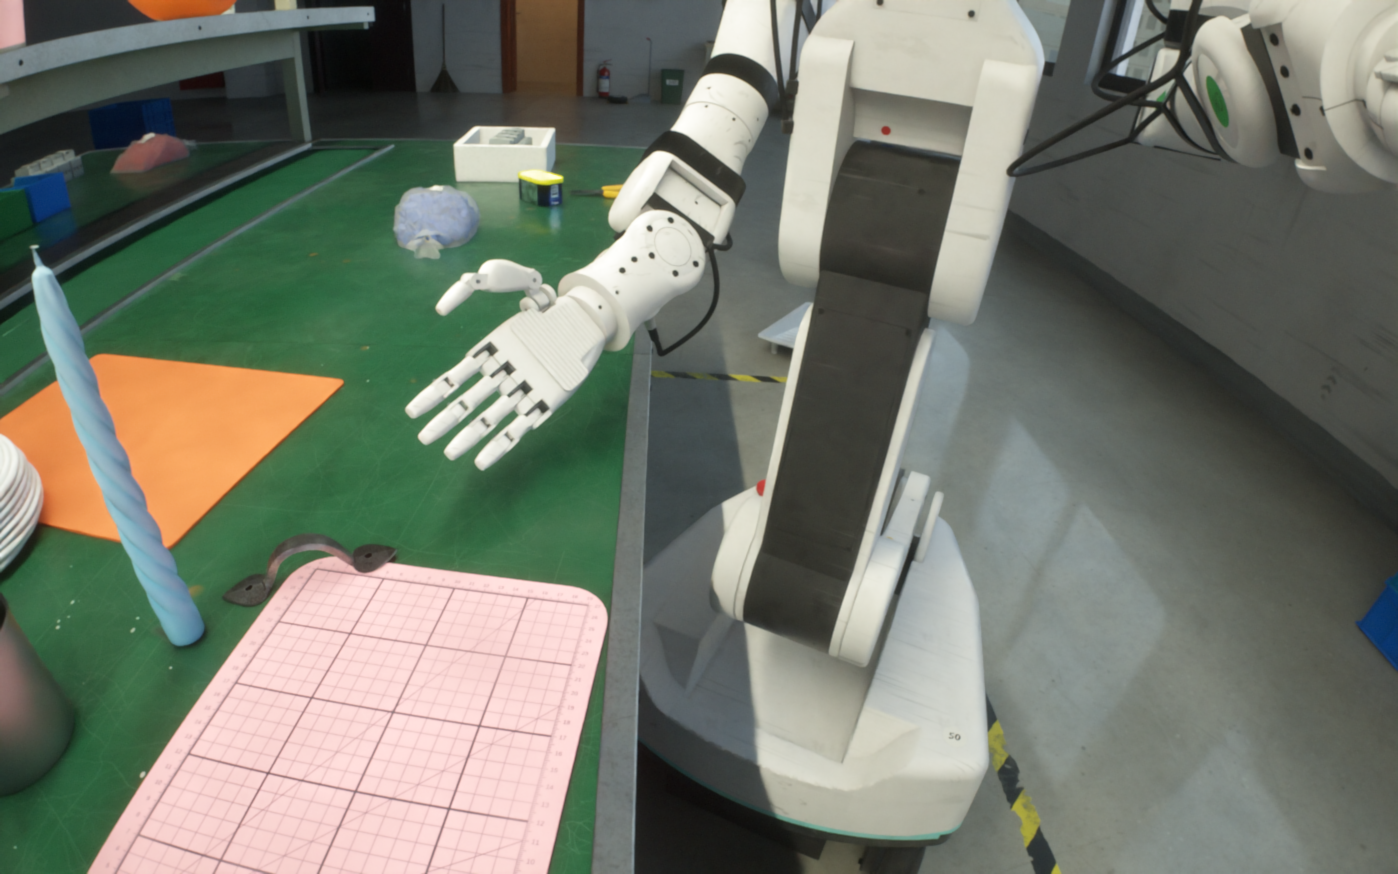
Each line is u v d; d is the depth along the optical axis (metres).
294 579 0.446
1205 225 2.823
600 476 0.578
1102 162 3.566
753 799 0.872
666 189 0.629
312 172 1.444
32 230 1.085
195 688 0.369
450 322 0.811
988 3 0.502
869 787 0.804
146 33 0.818
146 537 0.348
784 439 0.751
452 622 0.430
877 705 0.855
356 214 1.174
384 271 0.942
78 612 0.400
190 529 0.478
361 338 0.761
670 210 0.626
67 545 0.448
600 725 0.382
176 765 0.325
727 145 0.658
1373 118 0.177
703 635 0.932
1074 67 3.790
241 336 0.748
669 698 0.906
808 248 0.662
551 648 0.421
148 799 0.306
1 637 0.280
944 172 0.613
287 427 0.596
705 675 0.972
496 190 1.360
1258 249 2.529
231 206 1.201
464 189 1.355
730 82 0.660
